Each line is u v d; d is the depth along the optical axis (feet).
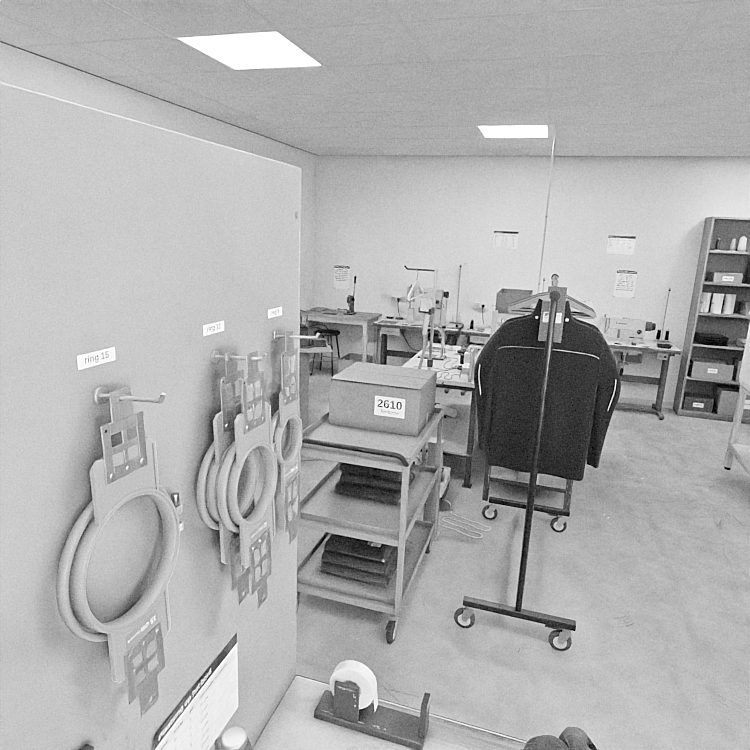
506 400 8.162
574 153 19.469
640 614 9.183
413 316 22.080
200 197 2.319
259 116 15.409
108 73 11.607
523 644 8.387
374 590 8.654
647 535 11.688
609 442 17.042
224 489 2.403
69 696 1.922
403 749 3.436
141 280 2.038
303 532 11.223
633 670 7.970
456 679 7.669
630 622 8.979
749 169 18.646
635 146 17.534
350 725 3.548
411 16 7.862
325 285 24.005
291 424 3.293
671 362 20.581
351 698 3.517
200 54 10.019
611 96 11.687
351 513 8.705
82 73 11.583
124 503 2.081
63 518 1.813
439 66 10.135
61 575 1.747
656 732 6.973
